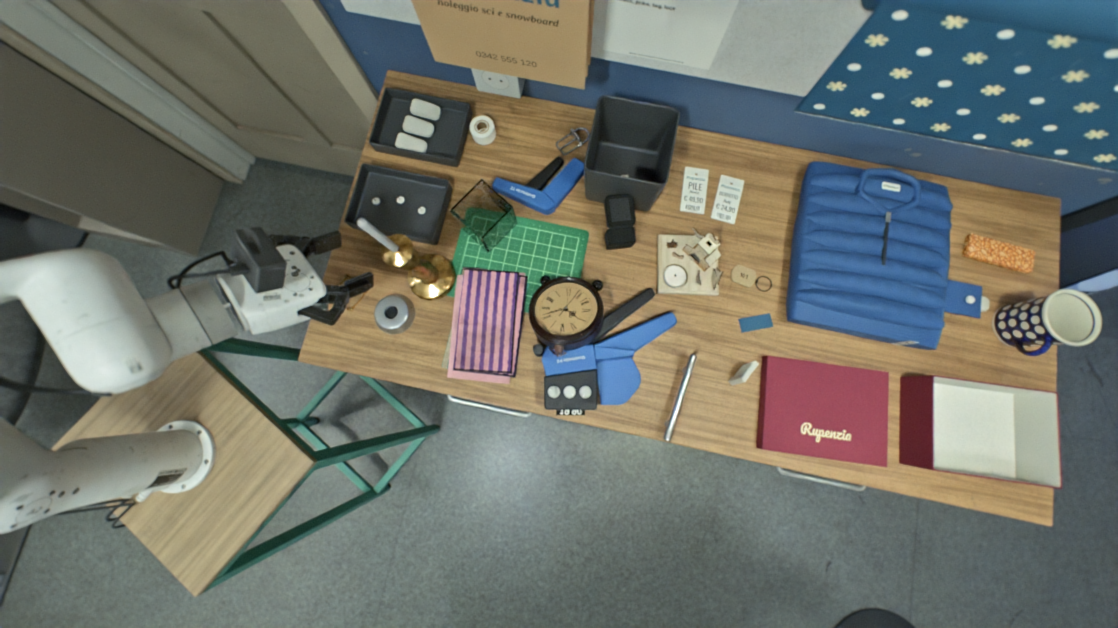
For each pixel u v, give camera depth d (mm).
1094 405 1680
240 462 828
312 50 1112
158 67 1319
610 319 796
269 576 1588
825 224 794
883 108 548
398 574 1588
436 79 913
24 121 1189
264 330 579
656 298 835
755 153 883
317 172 1847
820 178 810
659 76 779
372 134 860
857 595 1573
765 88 727
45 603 1575
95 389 424
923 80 497
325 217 1814
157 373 456
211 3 1002
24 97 1179
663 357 816
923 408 746
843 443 766
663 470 1645
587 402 758
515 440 1664
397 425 1675
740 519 1616
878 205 785
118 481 668
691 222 860
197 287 534
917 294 762
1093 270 1252
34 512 563
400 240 685
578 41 612
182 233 1703
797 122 818
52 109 1241
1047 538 1602
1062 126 518
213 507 814
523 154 884
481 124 880
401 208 863
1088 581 1578
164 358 455
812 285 779
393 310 822
